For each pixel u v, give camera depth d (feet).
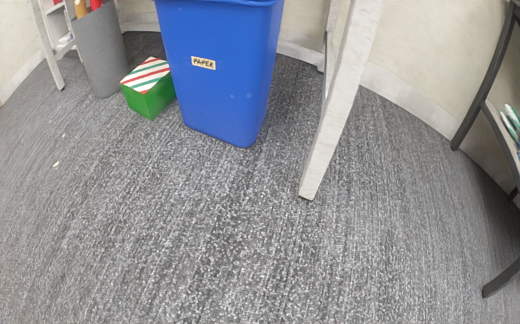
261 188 1.578
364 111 2.218
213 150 1.775
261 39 1.108
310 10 2.318
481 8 0.780
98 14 1.611
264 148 1.805
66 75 2.792
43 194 1.395
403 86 2.227
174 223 1.390
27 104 2.398
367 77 2.473
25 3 2.402
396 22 1.806
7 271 0.845
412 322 0.915
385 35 1.996
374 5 0.577
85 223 1.310
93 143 1.796
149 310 1.045
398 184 1.617
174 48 1.341
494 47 0.844
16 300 0.753
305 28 2.509
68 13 2.302
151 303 1.071
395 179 1.650
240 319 1.064
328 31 2.162
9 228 1.086
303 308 1.095
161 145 1.794
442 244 1.214
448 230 1.283
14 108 2.403
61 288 0.979
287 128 1.959
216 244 1.324
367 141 1.922
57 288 0.968
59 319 0.846
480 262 0.970
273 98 2.219
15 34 2.440
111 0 1.719
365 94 2.447
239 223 1.415
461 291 0.899
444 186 1.597
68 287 1.001
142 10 3.272
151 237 1.318
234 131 1.676
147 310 1.043
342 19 2.188
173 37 1.277
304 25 2.488
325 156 1.168
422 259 1.176
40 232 1.176
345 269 1.218
